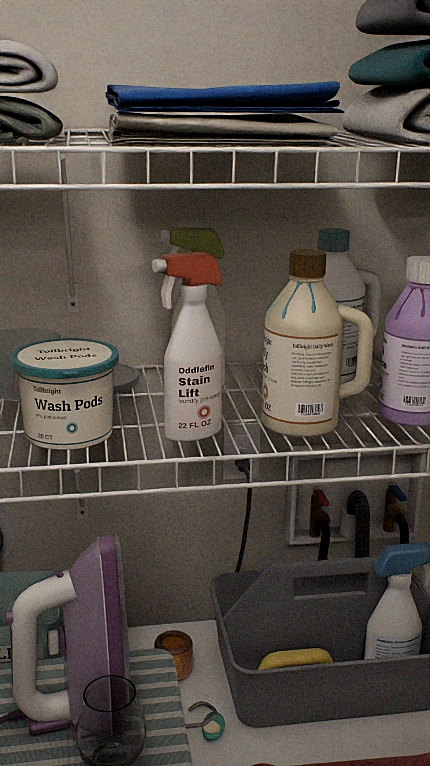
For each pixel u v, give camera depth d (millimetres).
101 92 1300
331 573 1309
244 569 1643
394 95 1130
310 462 1580
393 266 1475
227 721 1267
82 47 1274
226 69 1318
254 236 1417
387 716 1283
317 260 1111
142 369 1439
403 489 1634
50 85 967
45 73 962
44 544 1554
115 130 988
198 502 1575
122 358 1454
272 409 1170
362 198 1424
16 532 1536
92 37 1271
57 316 1410
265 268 1439
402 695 1271
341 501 1620
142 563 1601
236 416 1527
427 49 1018
